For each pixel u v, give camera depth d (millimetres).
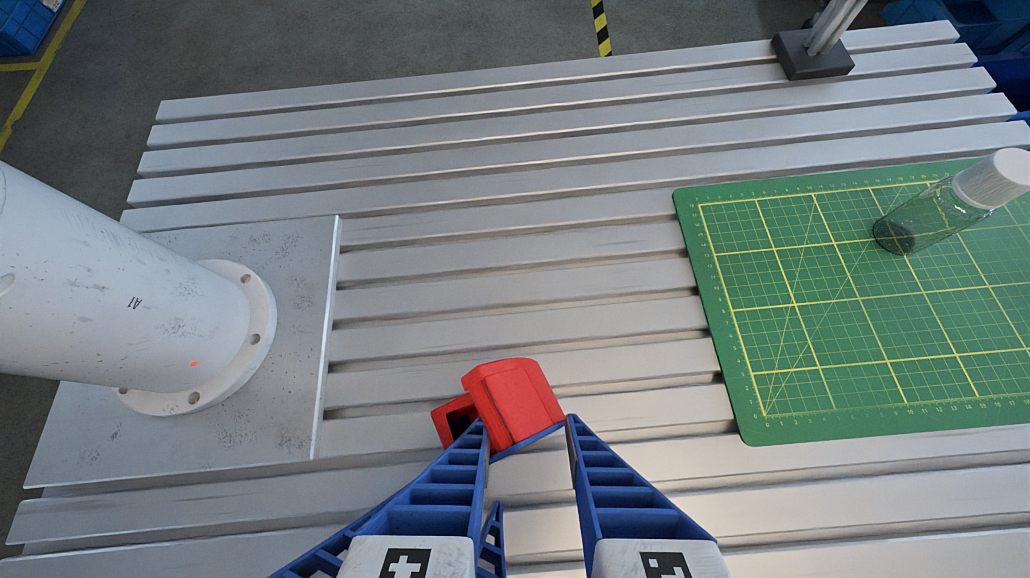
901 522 246
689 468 262
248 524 272
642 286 312
